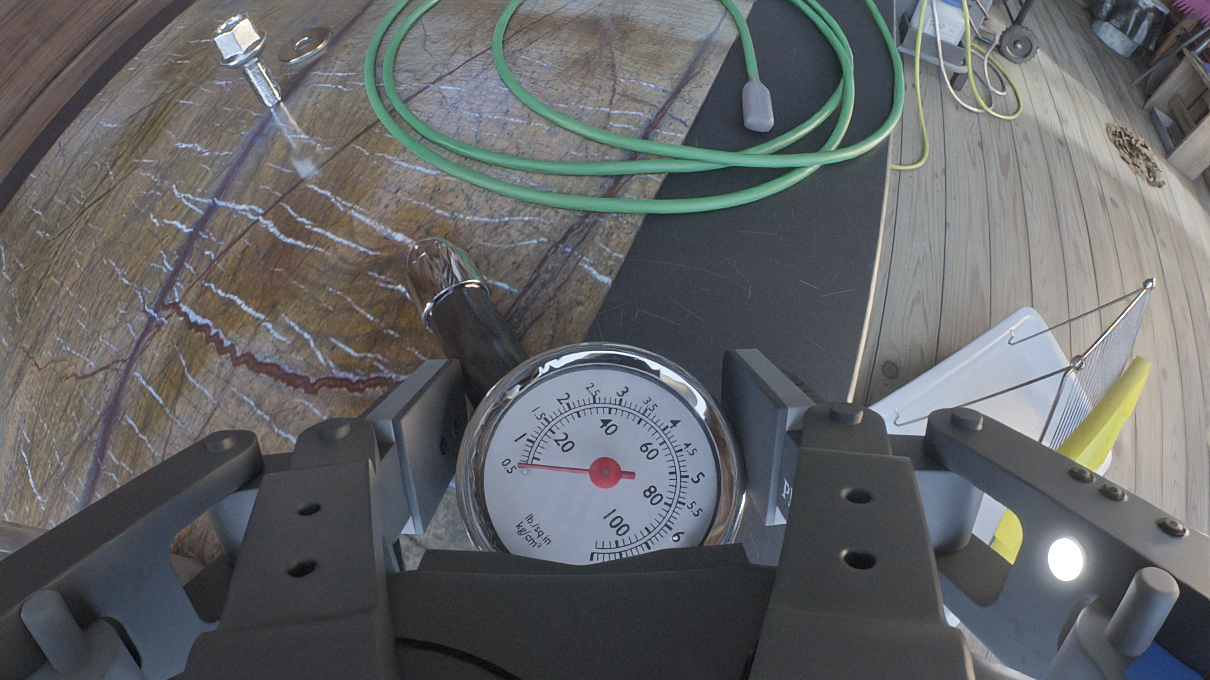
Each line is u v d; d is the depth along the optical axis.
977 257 1.011
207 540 0.109
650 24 0.195
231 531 0.059
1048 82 1.381
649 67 0.181
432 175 0.159
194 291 0.144
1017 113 1.247
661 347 0.134
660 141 0.162
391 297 0.140
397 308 0.138
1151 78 1.416
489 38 0.194
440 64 0.187
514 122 0.169
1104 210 1.091
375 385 0.128
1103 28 1.629
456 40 0.195
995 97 1.297
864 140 0.160
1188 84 1.132
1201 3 1.062
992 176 1.129
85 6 0.268
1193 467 0.727
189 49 0.229
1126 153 1.214
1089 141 1.238
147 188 0.171
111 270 0.152
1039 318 0.757
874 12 0.202
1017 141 1.202
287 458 0.069
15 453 0.117
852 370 0.129
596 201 0.146
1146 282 0.404
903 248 1.022
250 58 0.156
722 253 0.146
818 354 0.132
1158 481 0.732
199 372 0.131
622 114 0.169
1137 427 0.797
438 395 0.094
